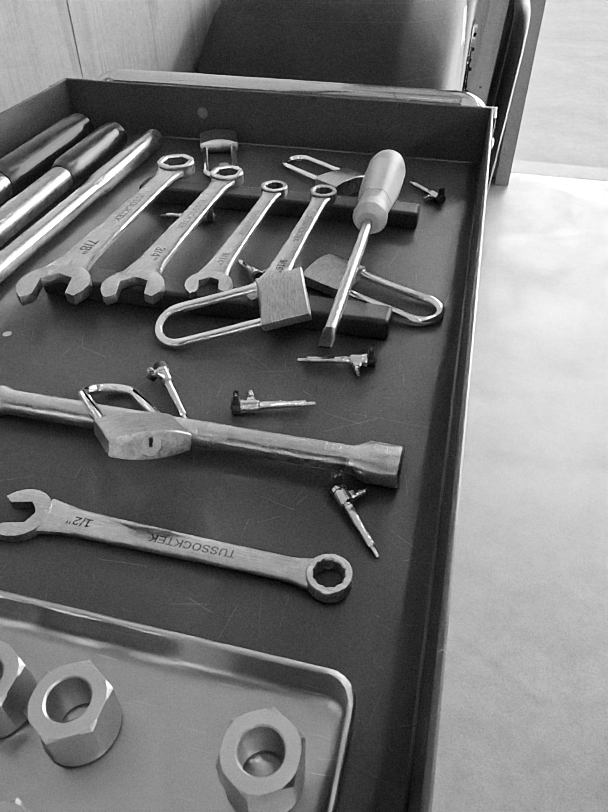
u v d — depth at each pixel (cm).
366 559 30.6
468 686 107.3
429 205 60.3
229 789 21.9
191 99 70.9
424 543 31.3
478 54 239.2
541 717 103.4
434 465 35.2
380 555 30.8
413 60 98.6
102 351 43.2
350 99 66.9
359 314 43.6
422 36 99.9
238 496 33.6
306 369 41.7
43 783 23.1
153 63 103.0
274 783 21.0
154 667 26.3
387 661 26.8
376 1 101.6
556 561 125.8
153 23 101.0
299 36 100.7
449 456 34.5
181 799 22.7
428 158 68.8
